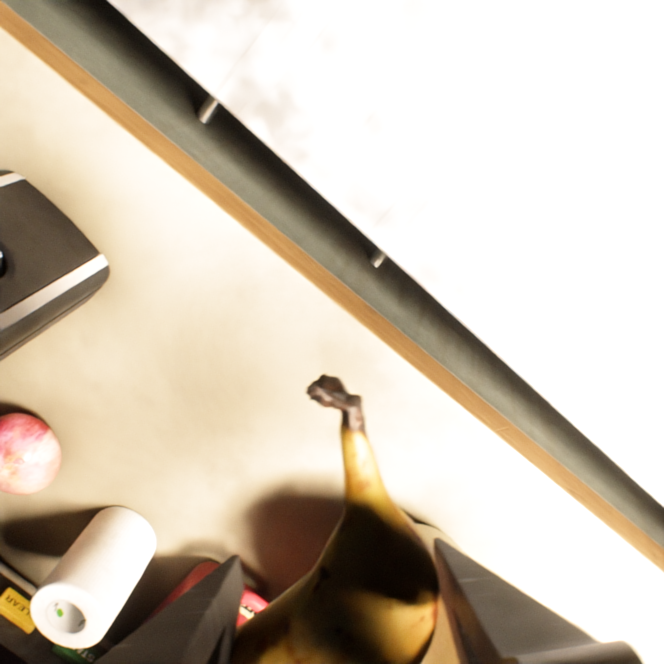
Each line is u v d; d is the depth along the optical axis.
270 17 0.379
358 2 0.370
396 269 0.547
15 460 0.446
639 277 0.395
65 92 0.404
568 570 0.458
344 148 0.395
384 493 0.177
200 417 0.461
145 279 0.434
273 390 0.446
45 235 0.397
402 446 0.446
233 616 0.187
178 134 0.459
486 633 0.149
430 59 0.374
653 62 0.359
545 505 0.445
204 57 0.390
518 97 0.374
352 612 0.170
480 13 0.363
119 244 0.429
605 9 0.355
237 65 0.389
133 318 0.444
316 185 0.405
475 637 0.159
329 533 0.475
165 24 0.388
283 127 0.397
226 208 0.419
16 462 0.446
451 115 0.382
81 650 0.488
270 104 0.394
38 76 0.403
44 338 0.458
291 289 0.423
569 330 0.411
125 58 0.497
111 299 0.442
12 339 0.346
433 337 0.493
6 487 0.454
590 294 0.402
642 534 0.473
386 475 0.455
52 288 0.380
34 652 0.474
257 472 0.468
